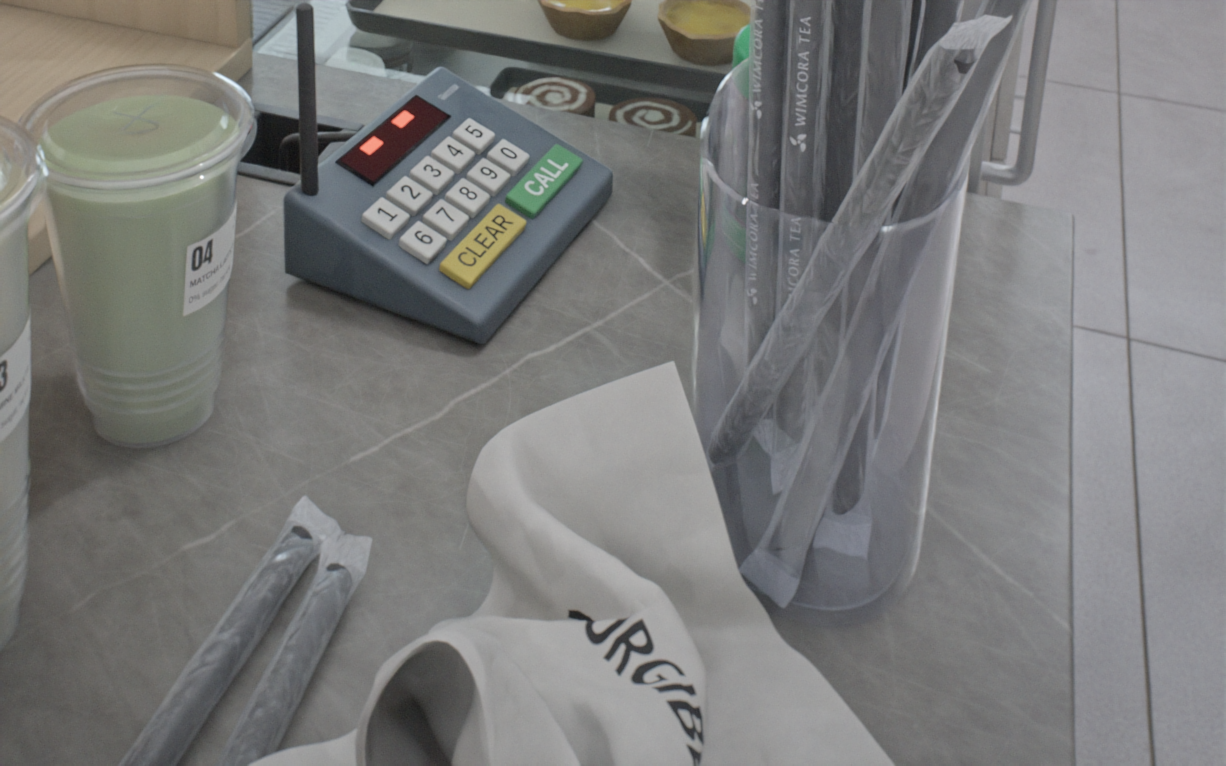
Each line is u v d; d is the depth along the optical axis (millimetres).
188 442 688
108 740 556
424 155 828
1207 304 2539
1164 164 2921
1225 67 3276
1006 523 659
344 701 570
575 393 721
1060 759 562
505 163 834
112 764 548
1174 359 2411
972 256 831
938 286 805
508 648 525
